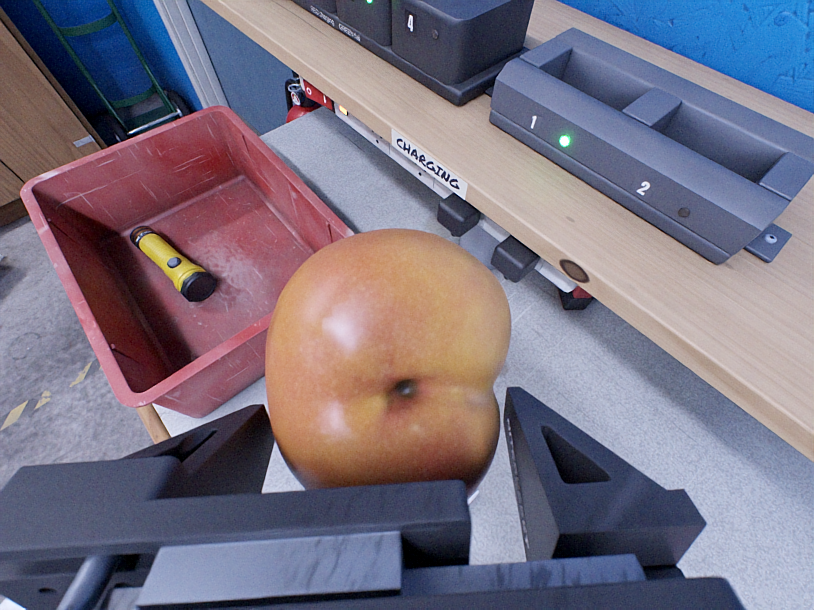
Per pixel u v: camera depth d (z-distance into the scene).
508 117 0.296
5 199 1.653
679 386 0.465
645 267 0.244
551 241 0.254
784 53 0.324
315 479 0.100
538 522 0.098
